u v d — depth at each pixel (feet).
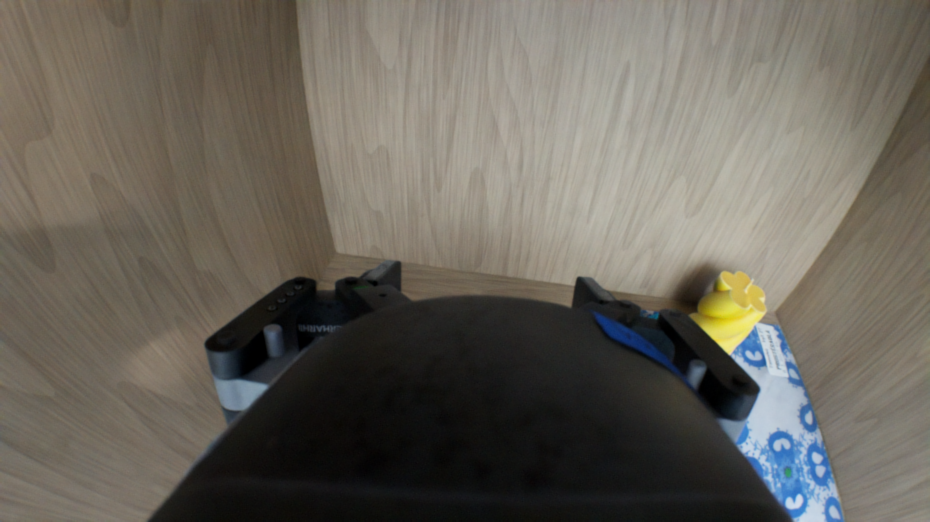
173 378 0.543
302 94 0.919
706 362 0.244
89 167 0.301
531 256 1.298
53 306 0.256
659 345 0.355
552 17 0.726
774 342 1.175
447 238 1.289
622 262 1.258
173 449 0.512
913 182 0.519
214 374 0.207
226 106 0.612
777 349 1.145
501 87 0.883
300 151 0.992
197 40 0.453
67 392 0.268
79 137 0.267
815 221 0.949
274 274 0.959
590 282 0.481
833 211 0.894
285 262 1.017
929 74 0.372
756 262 1.148
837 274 0.922
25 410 0.185
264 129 0.782
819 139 0.738
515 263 1.333
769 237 1.054
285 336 0.293
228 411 0.215
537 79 0.852
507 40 0.787
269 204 0.881
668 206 1.060
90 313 0.332
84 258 0.317
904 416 0.465
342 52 0.841
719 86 0.748
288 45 0.767
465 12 0.744
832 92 0.616
